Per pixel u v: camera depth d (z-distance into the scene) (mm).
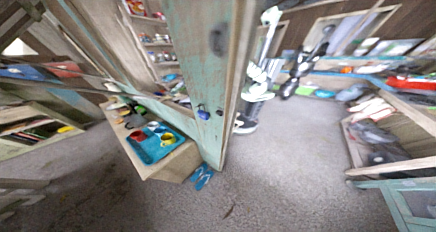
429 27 1581
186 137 750
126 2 1019
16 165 1257
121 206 871
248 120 1535
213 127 365
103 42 570
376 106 1082
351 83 2280
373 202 830
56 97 1540
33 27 1167
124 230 750
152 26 1379
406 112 869
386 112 1013
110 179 1068
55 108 1588
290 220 761
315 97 2540
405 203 619
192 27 155
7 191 883
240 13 120
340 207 812
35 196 906
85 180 1070
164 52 1496
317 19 2134
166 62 1525
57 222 801
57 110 1613
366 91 2170
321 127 1642
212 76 199
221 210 824
